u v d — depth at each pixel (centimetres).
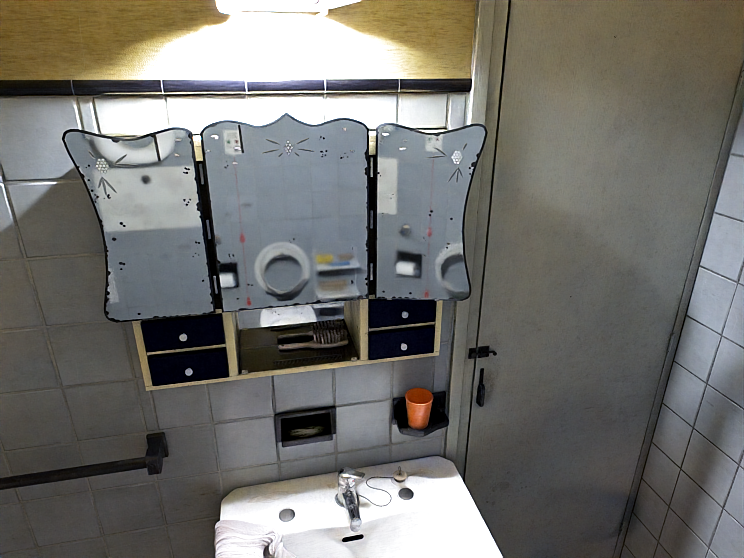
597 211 126.7
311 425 134.7
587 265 132.3
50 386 112.4
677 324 147.2
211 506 134.9
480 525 123.3
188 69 95.6
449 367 134.9
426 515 129.2
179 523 134.8
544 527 169.0
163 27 92.1
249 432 128.6
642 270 136.9
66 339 109.2
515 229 123.4
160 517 132.5
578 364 144.7
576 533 174.0
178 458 126.9
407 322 120.5
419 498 131.3
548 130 115.5
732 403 134.0
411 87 104.6
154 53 93.4
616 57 112.5
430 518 129.4
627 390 153.1
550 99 112.8
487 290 128.3
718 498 140.8
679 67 116.8
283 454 133.6
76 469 114.4
